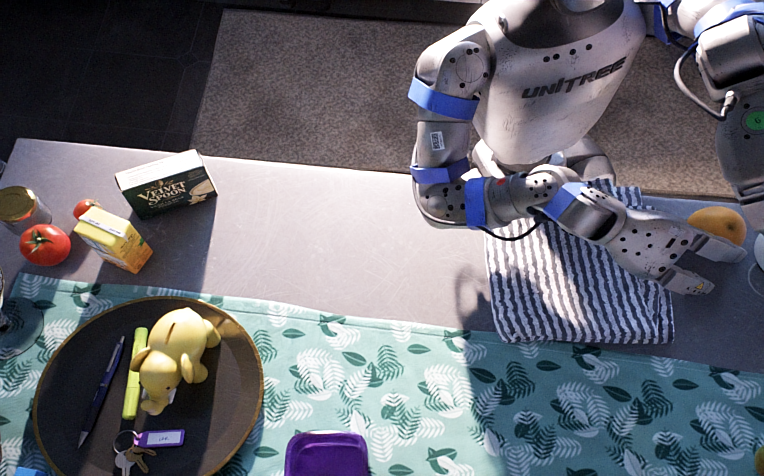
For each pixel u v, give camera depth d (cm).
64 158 119.8
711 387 102.9
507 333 103.3
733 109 74.2
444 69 99.5
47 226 110.0
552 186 94.2
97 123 230.7
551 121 113.0
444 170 102.3
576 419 101.3
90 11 248.3
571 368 104.2
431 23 243.4
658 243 94.7
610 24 102.1
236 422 101.3
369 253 112.0
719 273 109.7
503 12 102.1
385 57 238.3
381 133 226.7
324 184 117.1
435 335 106.5
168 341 96.5
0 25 246.3
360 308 108.5
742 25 72.5
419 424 101.4
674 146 222.6
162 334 96.8
